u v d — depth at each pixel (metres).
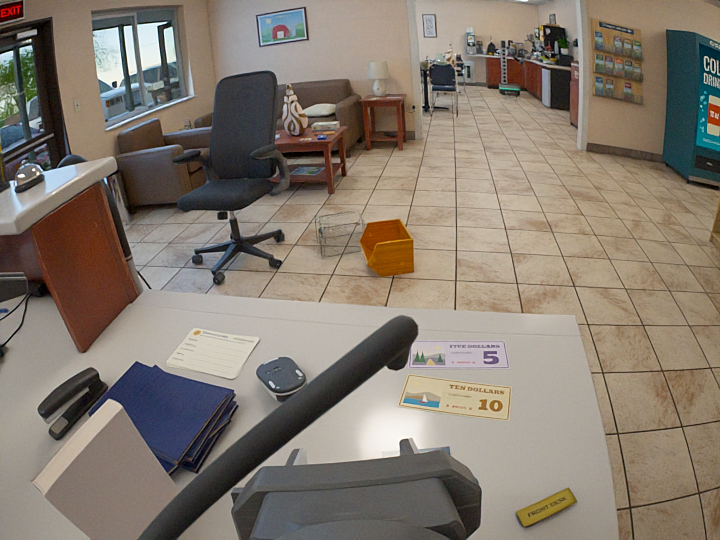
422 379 0.598
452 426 0.518
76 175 0.661
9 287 0.379
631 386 1.394
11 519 0.350
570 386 0.544
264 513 0.151
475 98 7.916
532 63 7.915
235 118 2.430
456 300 2.046
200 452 0.492
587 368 0.568
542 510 0.380
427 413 0.543
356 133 4.421
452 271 2.277
